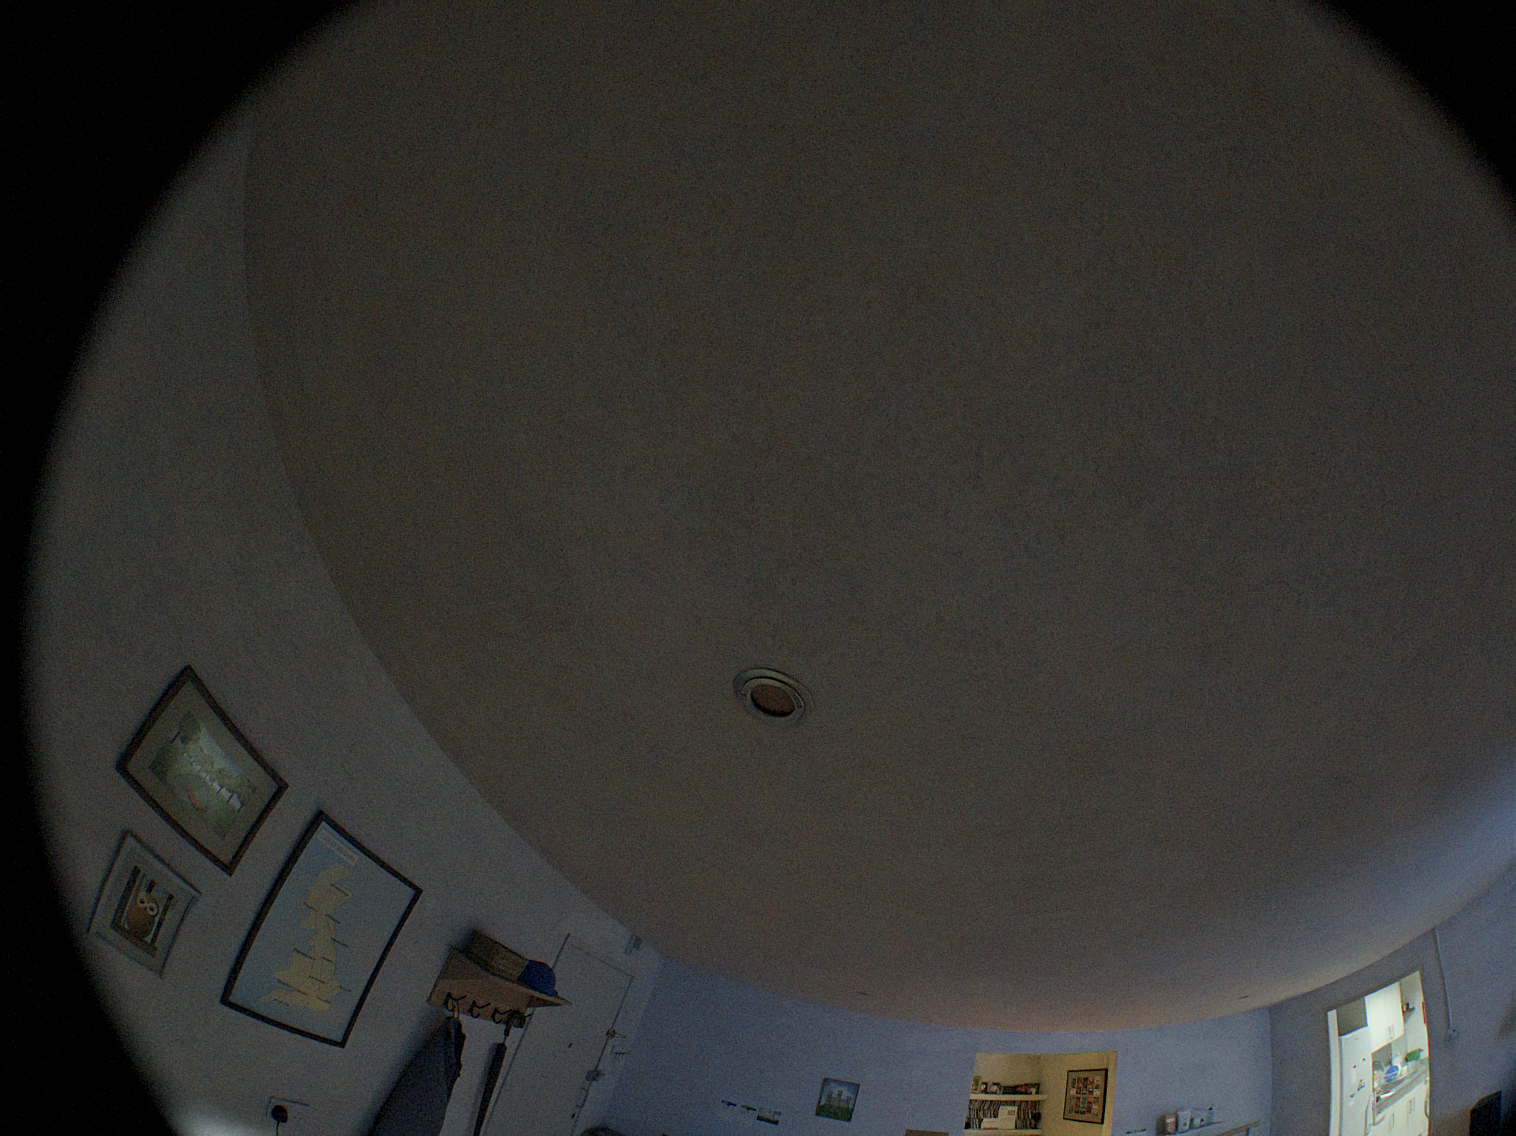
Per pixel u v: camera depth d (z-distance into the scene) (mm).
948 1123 1950
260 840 387
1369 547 192
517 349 259
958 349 221
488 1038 1026
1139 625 305
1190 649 305
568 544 382
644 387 272
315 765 572
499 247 198
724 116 139
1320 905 584
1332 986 1522
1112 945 801
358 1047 468
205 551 261
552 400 287
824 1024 2533
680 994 2600
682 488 321
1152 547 265
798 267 206
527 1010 1293
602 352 257
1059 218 154
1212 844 473
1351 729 295
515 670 558
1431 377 90
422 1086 568
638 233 197
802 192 173
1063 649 338
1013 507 276
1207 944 770
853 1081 2215
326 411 315
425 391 290
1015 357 216
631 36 86
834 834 624
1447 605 171
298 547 490
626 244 202
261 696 430
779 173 166
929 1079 2217
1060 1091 3077
